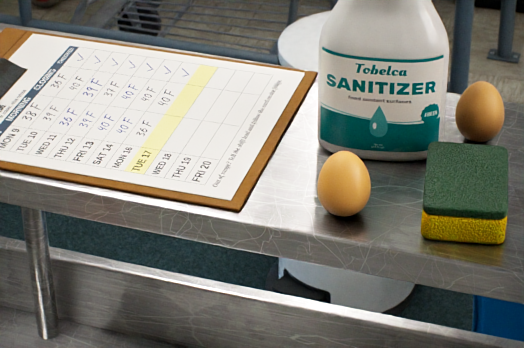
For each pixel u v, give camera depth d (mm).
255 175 1132
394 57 1094
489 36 4016
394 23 1084
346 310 1446
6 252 1548
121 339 1548
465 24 3049
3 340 1548
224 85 1250
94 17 3788
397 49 1090
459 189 1061
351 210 1069
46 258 1491
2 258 1556
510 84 3783
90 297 1542
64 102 1229
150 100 1230
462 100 1156
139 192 1114
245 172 1132
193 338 1524
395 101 1115
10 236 3220
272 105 1220
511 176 1132
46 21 3442
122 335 1554
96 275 1521
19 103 1229
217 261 3132
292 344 1481
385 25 1085
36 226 1462
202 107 1219
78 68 1280
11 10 4192
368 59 1098
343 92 1121
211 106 1220
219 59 1295
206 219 1096
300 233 1073
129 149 1163
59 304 1565
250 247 1096
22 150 1164
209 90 1243
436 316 2960
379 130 1132
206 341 1520
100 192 1120
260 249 1094
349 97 1121
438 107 1125
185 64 1284
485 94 1144
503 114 1158
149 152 1159
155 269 1508
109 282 1520
